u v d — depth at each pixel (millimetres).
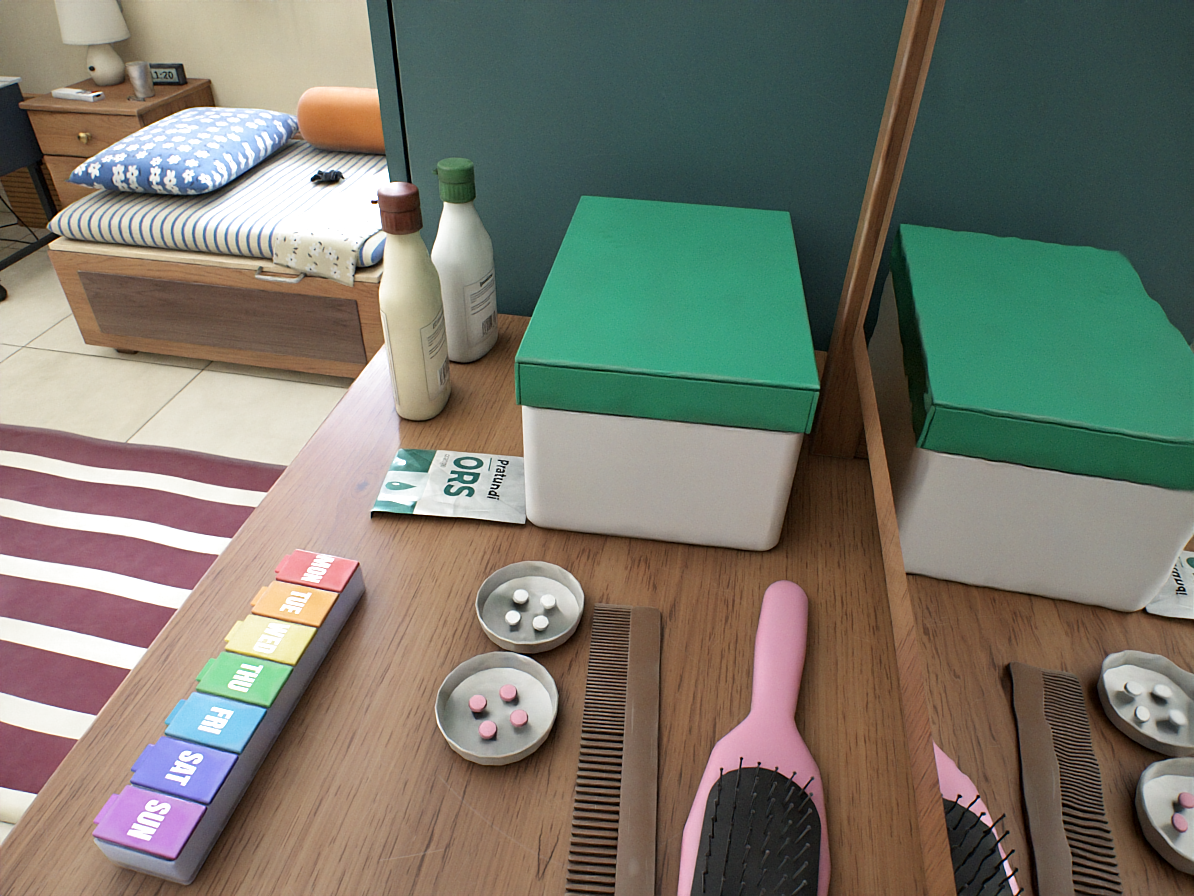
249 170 2218
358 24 2420
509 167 694
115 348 2279
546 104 655
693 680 436
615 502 501
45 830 355
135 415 2023
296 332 2036
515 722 403
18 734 1292
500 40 630
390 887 343
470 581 488
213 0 2446
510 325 743
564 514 513
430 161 703
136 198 2039
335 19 2422
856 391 560
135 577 1582
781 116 629
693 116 641
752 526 500
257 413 2047
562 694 426
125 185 1976
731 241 582
